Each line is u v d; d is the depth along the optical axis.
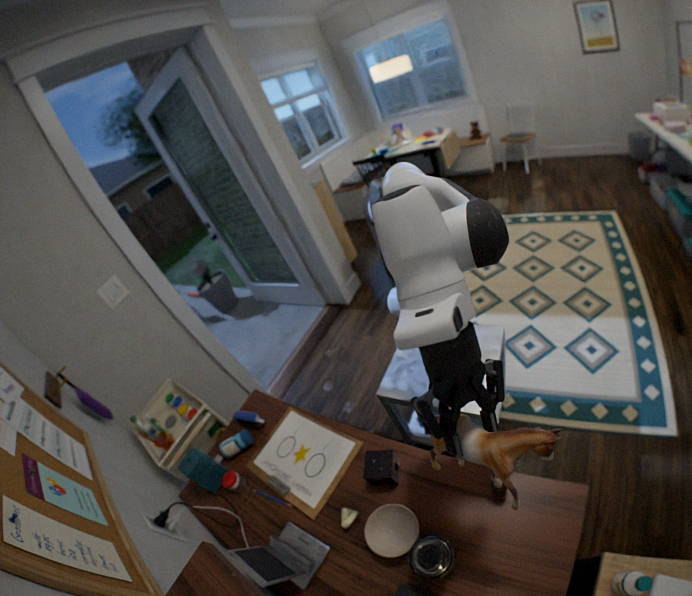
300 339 2.561
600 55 2.161
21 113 0.706
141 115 2.059
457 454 0.341
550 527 0.451
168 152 2.275
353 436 0.855
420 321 0.294
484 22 2.612
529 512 0.499
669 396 0.950
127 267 1.233
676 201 1.488
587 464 0.984
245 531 0.706
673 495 0.660
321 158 3.757
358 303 2.627
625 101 2.340
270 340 2.726
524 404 1.360
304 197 2.209
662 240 1.608
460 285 0.321
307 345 2.450
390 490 0.682
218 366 1.677
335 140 4.178
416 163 4.115
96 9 0.815
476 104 3.449
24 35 0.589
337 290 2.599
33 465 0.318
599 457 0.975
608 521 0.759
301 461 0.841
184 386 1.494
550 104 2.939
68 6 0.696
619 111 2.468
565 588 0.338
